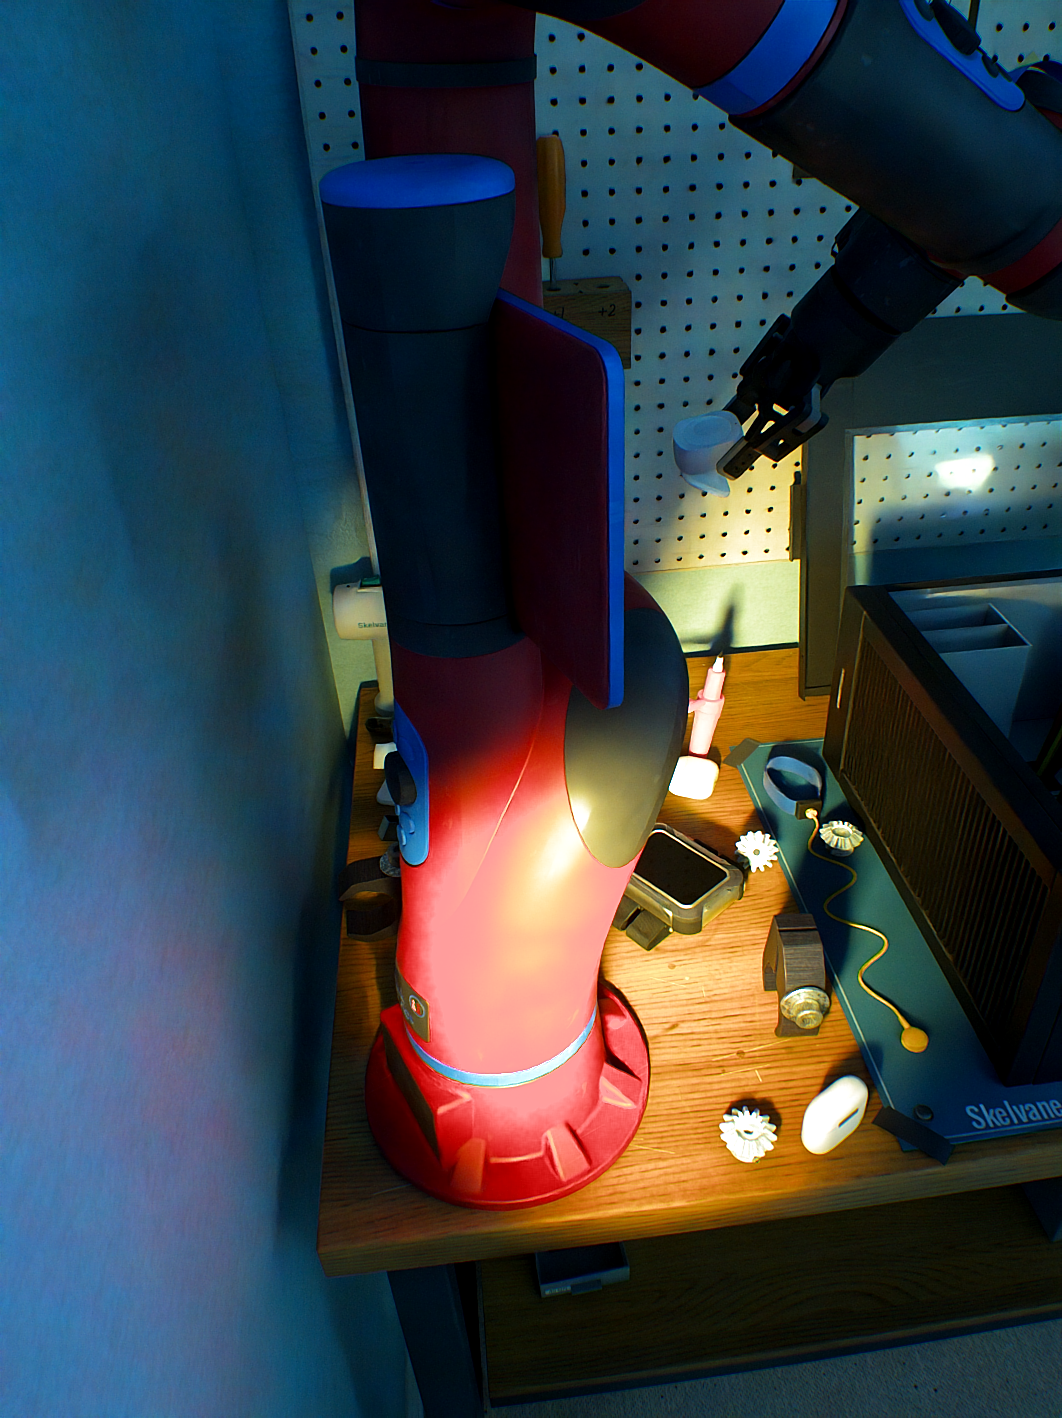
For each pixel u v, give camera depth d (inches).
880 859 37.34
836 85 18.47
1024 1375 52.04
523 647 21.25
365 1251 26.76
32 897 15.20
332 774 45.55
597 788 22.39
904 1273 48.57
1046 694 42.02
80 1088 16.19
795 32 17.73
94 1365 15.39
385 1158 28.58
